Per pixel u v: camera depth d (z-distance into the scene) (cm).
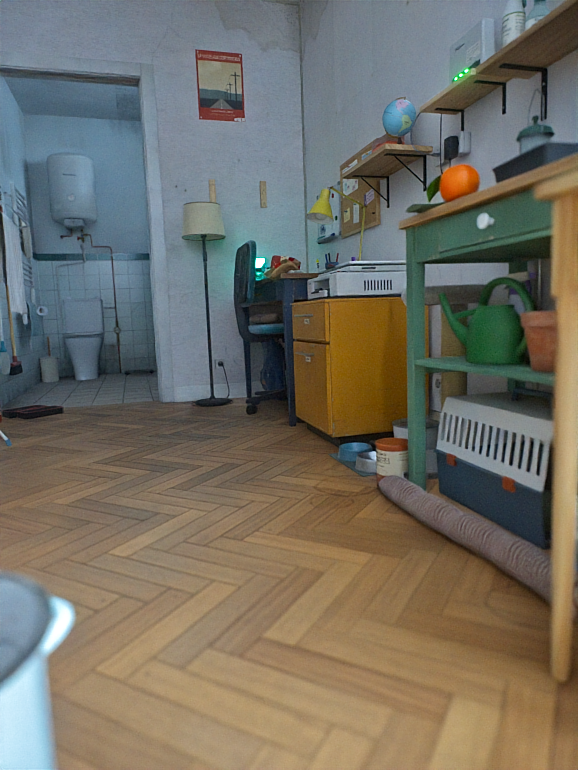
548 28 134.1
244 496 164.9
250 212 362.1
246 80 352.1
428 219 142.0
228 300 364.5
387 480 157.5
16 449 239.9
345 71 292.7
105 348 582.4
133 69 331.5
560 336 72.6
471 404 146.8
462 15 192.2
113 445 240.6
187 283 355.9
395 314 219.3
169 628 95.5
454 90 177.6
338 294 214.1
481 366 131.3
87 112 539.4
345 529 136.6
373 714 73.1
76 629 96.3
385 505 152.6
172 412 322.0
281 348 347.6
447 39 201.8
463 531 121.4
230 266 362.4
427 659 84.3
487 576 109.8
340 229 313.0
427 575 111.2
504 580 107.9
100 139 559.4
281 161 364.1
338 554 122.5
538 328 112.8
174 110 342.1
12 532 142.9
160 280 349.5
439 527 129.4
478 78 169.0
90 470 200.8
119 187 569.5
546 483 158.6
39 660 51.5
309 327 230.6
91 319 558.3
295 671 82.6
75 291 568.0
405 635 90.8
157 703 76.8
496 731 69.4
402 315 220.2
